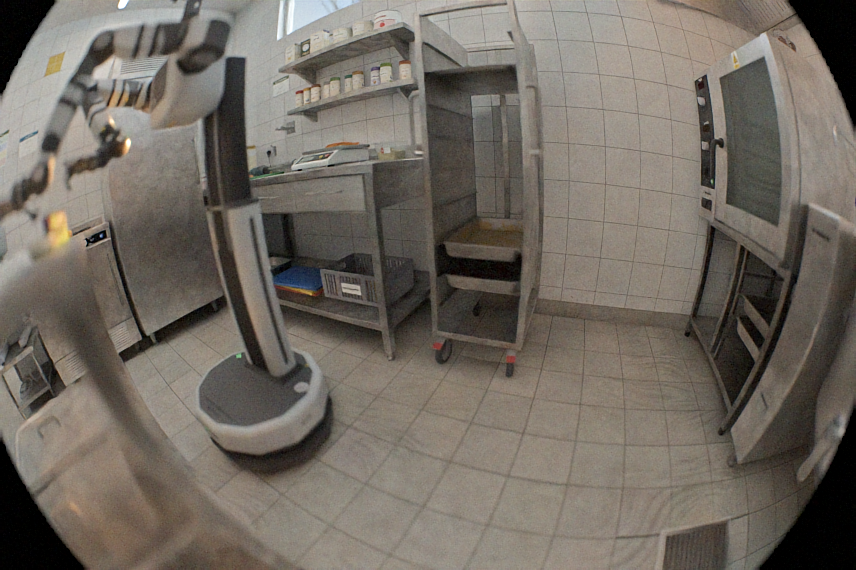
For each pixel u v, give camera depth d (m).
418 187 1.571
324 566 0.486
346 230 2.197
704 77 0.729
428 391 1.237
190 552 0.291
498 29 1.287
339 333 1.709
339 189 1.242
